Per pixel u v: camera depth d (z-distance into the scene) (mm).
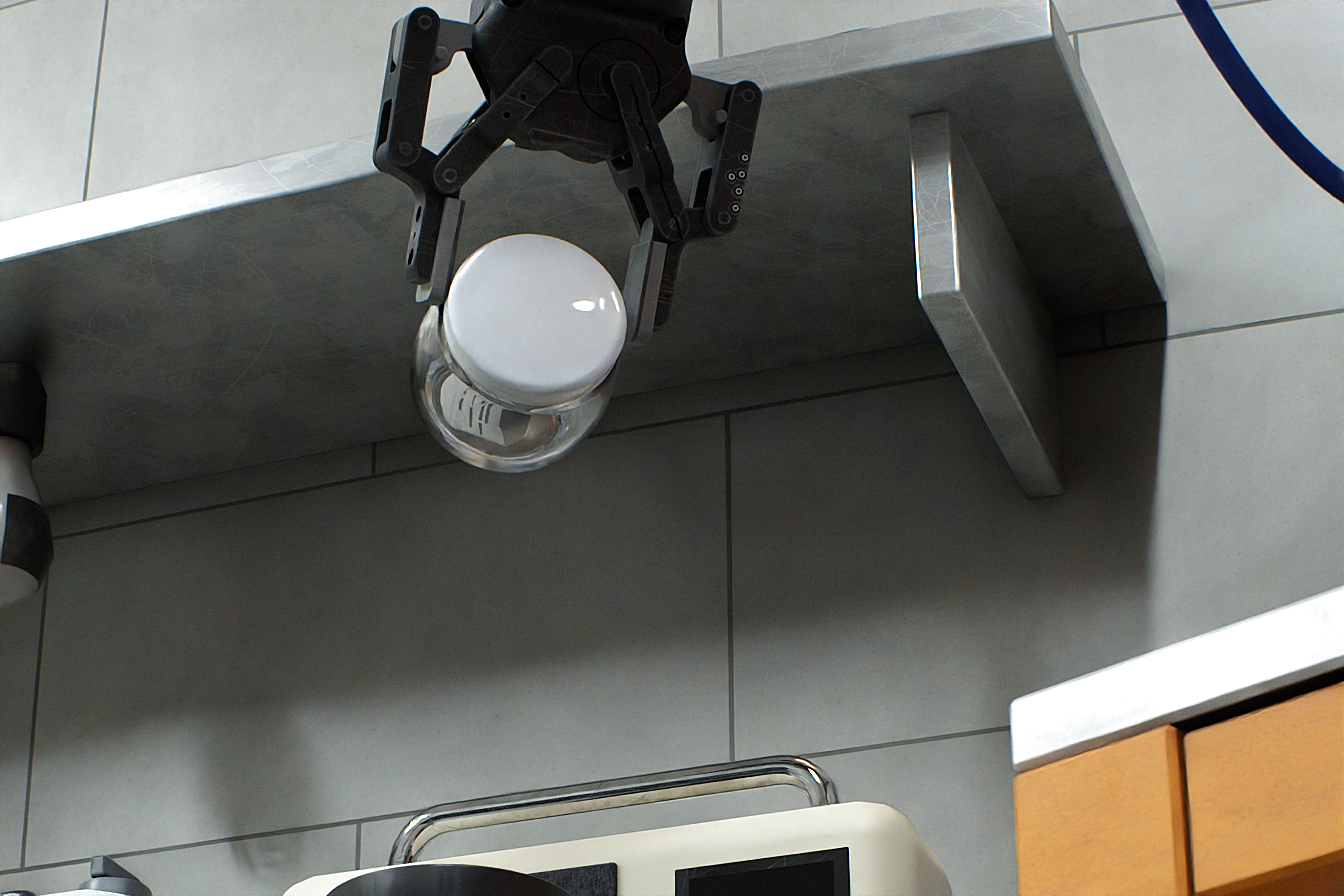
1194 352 1560
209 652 1710
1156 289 1563
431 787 1628
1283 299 1553
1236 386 1545
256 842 1654
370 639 1675
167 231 1523
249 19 1874
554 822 1595
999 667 1537
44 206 1878
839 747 1553
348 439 1716
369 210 1507
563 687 1621
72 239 1533
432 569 1677
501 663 1640
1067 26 1659
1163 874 591
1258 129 1594
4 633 1767
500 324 1126
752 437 1635
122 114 1883
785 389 1639
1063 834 611
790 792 1553
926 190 1411
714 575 1613
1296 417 1527
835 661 1570
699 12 1751
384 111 1138
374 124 1806
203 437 1713
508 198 1498
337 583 1696
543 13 1134
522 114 1129
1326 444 1516
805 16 1724
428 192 1131
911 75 1400
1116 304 1578
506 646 1643
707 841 1184
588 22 1139
